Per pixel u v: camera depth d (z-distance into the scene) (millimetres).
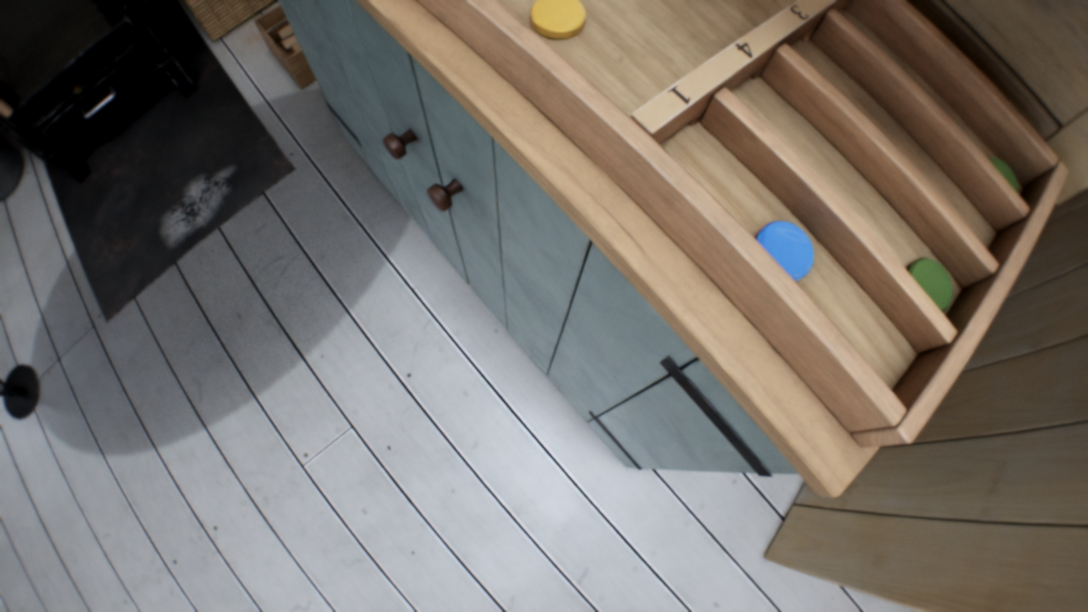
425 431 1087
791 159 319
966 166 342
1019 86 356
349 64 665
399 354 1128
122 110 1275
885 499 766
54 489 998
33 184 1210
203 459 1046
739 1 399
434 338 1140
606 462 1084
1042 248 684
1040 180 343
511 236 583
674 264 346
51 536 966
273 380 1101
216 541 1000
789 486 1078
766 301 305
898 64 392
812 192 317
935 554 579
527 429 1112
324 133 1266
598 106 316
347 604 983
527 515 1050
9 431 1024
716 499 1068
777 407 323
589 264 445
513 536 1037
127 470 1026
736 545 1043
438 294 1166
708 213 299
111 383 1077
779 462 383
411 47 398
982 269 311
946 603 505
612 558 1031
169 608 949
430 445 1080
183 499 1019
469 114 435
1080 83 304
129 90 1116
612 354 567
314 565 1001
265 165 1234
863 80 374
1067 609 338
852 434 318
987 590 457
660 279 343
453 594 1000
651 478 1077
